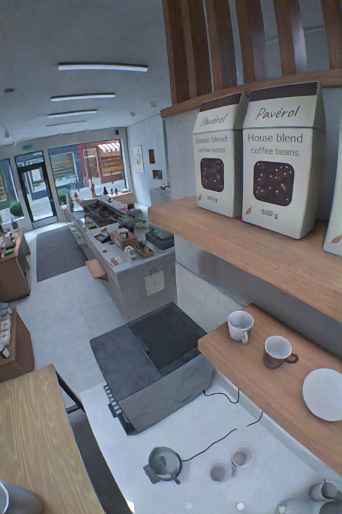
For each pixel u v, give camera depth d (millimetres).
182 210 444
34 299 3004
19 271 2855
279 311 499
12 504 279
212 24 375
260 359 405
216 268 687
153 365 636
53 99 2338
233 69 447
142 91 2875
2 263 2655
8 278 2770
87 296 3040
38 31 863
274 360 353
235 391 772
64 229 6060
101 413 775
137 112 4573
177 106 569
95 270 2545
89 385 1725
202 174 407
